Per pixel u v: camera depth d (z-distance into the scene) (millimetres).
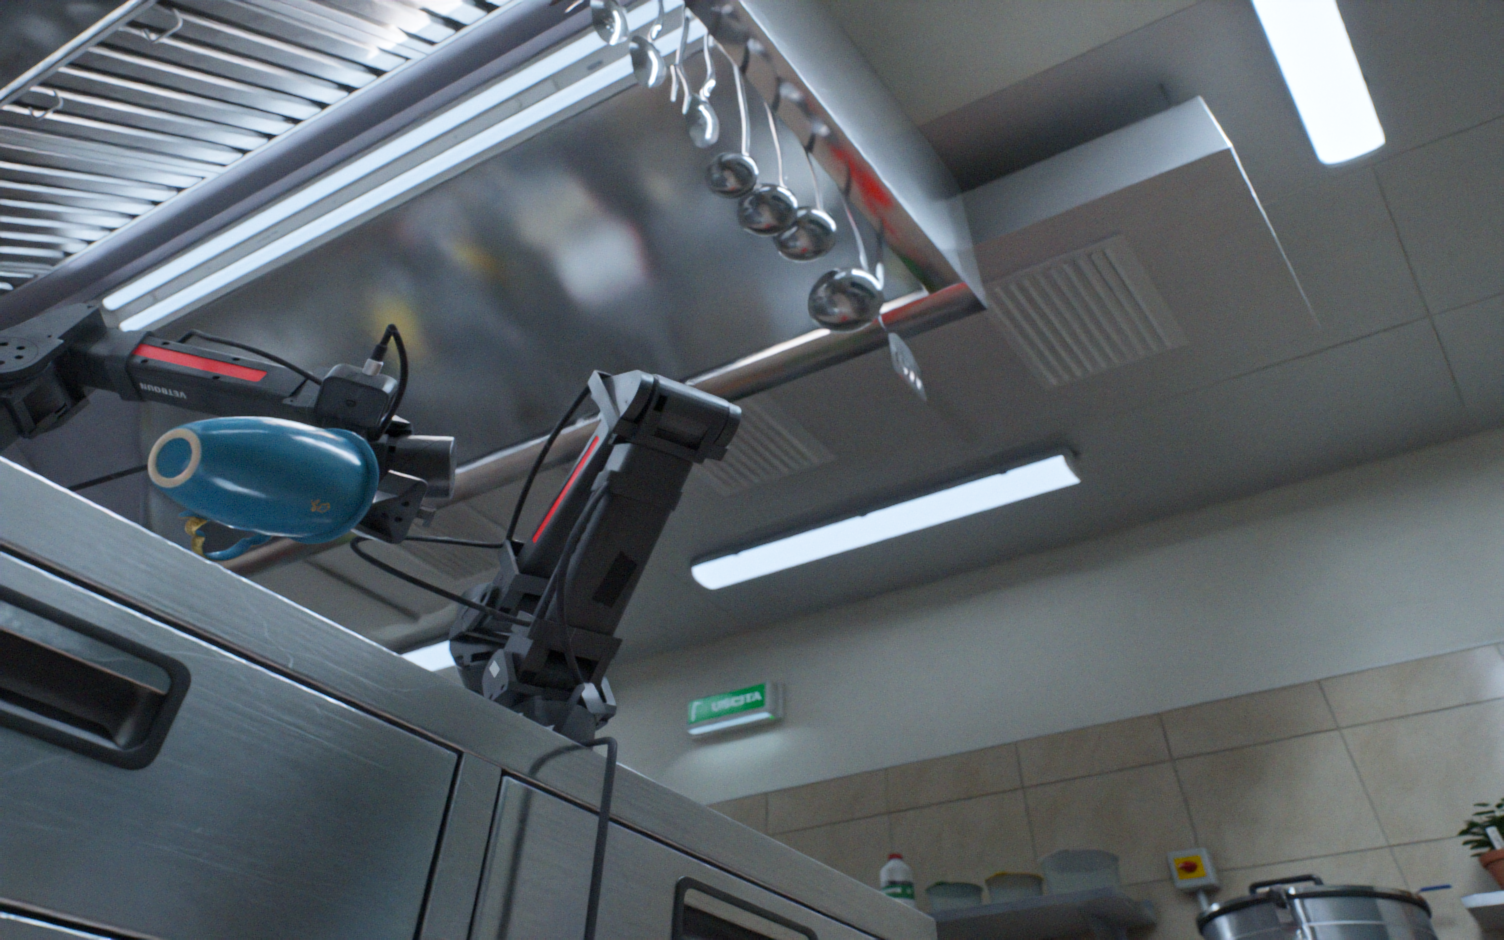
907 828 3408
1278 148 2566
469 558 3282
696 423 885
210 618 551
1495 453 3286
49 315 963
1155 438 3384
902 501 3598
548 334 2236
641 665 4506
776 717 3936
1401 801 2777
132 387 973
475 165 2146
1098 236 2329
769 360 2059
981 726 3529
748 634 4322
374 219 2258
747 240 2052
